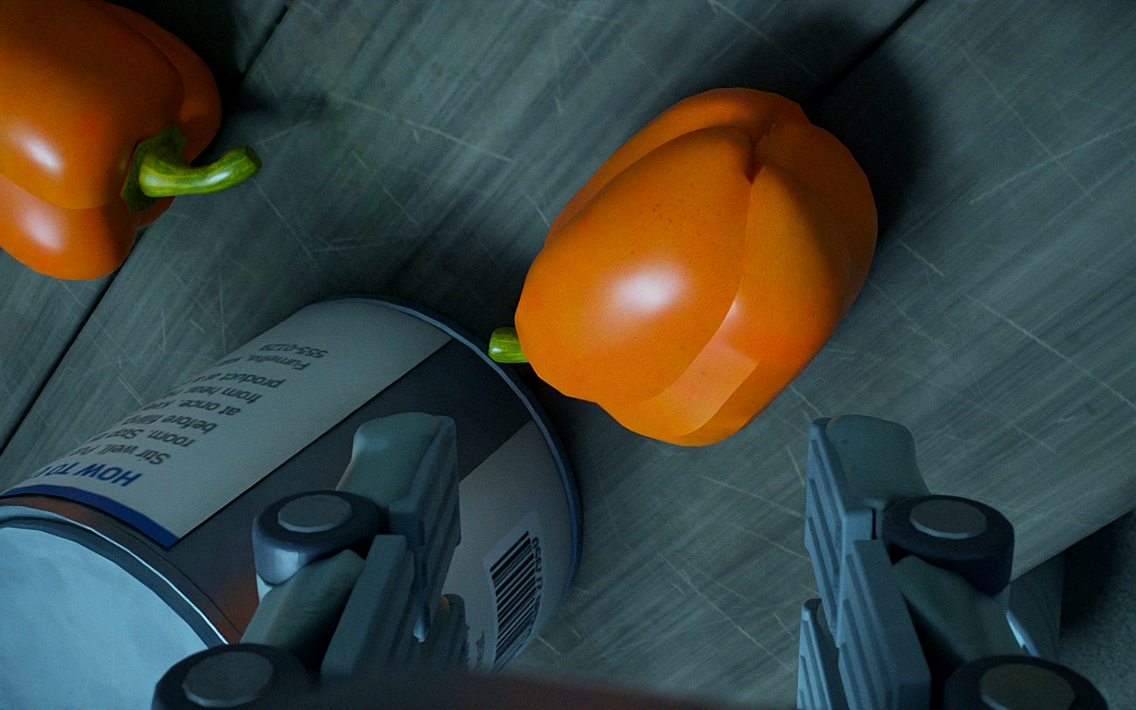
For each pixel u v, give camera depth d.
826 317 0.320
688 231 0.312
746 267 0.313
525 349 0.347
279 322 0.482
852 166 0.332
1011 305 0.358
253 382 0.404
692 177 0.314
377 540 0.166
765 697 0.446
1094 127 0.331
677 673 0.460
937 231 0.359
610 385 0.337
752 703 0.450
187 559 0.340
